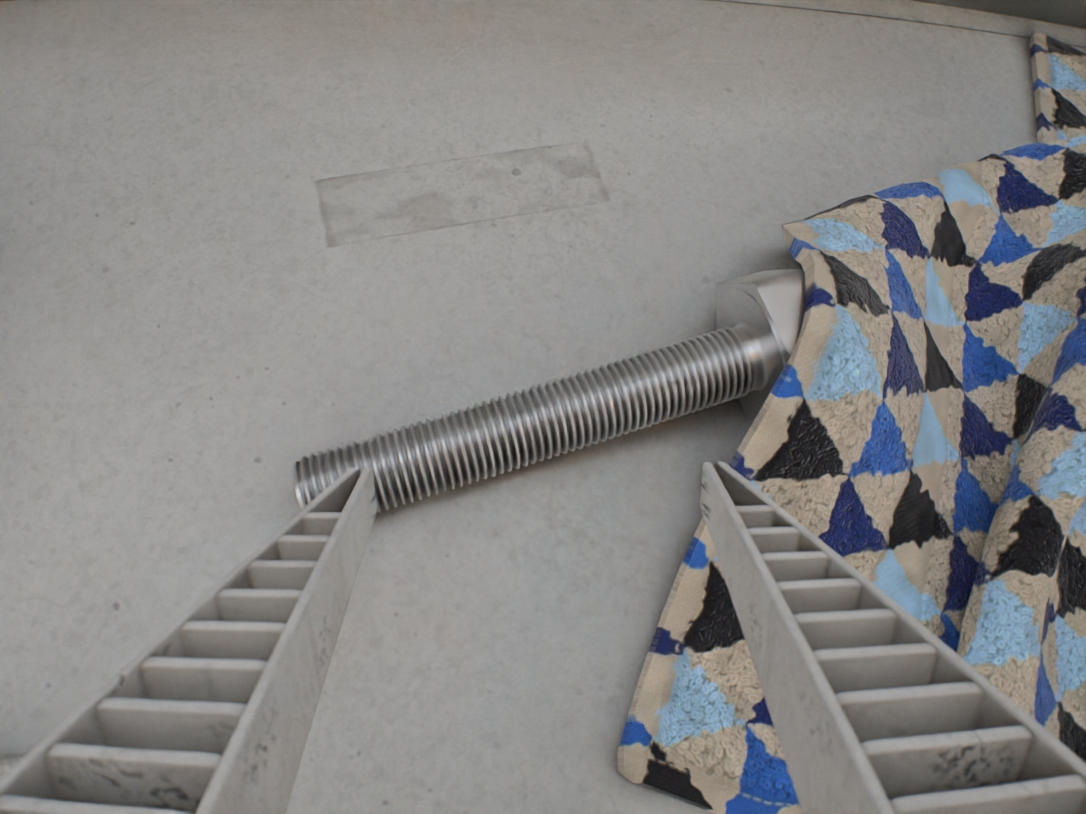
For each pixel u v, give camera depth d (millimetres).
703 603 192
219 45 246
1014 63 303
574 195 242
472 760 179
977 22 309
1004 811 76
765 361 200
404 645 187
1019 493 189
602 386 194
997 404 230
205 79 240
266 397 205
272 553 133
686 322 231
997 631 178
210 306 212
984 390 232
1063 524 181
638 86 264
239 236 221
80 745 85
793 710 104
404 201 233
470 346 218
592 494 208
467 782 177
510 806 176
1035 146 254
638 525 206
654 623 197
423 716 181
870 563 202
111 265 212
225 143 232
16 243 211
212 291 214
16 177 218
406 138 242
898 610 110
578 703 187
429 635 189
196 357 206
